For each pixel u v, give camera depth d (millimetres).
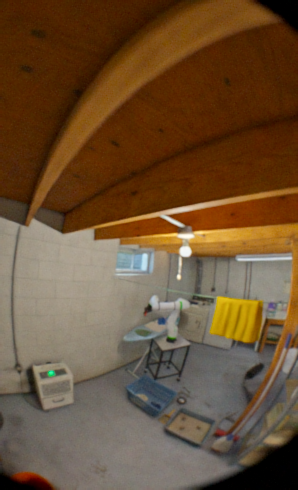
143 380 1314
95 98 128
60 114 343
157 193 546
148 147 483
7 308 1026
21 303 1126
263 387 276
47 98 275
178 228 872
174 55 63
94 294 1664
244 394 659
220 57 109
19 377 872
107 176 729
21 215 1222
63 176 749
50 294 1333
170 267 2771
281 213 402
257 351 1467
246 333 577
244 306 663
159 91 251
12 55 112
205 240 1076
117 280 1905
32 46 108
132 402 1002
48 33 87
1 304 995
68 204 1220
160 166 557
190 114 301
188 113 300
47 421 525
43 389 755
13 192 985
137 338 1562
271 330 1640
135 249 2282
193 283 3536
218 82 174
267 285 2090
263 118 204
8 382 765
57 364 1066
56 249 1433
